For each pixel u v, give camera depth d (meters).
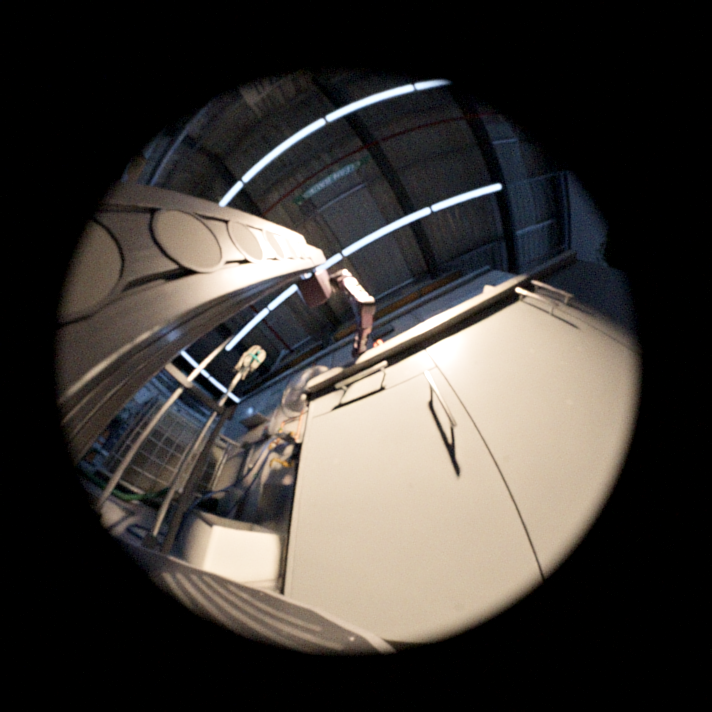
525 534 0.084
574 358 0.172
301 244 0.366
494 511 0.138
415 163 1.604
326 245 2.667
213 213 0.088
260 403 2.404
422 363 0.471
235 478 1.337
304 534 0.255
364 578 0.144
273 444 1.463
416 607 0.077
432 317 1.529
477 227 2.228
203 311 0.097
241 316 3.439
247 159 1.437
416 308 1.864
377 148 1.294
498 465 0.184
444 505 0.192
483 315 0.444
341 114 0.817
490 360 0.332
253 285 0.144
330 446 0.433
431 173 1.696
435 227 2.348
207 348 3.950
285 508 0.844
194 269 0.070
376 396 0.484
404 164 1.558
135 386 0.090
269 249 0.183
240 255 0.121
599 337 0.134
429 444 0.294
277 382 2.628
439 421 0.317
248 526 0.745
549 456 0.131
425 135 1.206
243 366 0.984
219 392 4.856
